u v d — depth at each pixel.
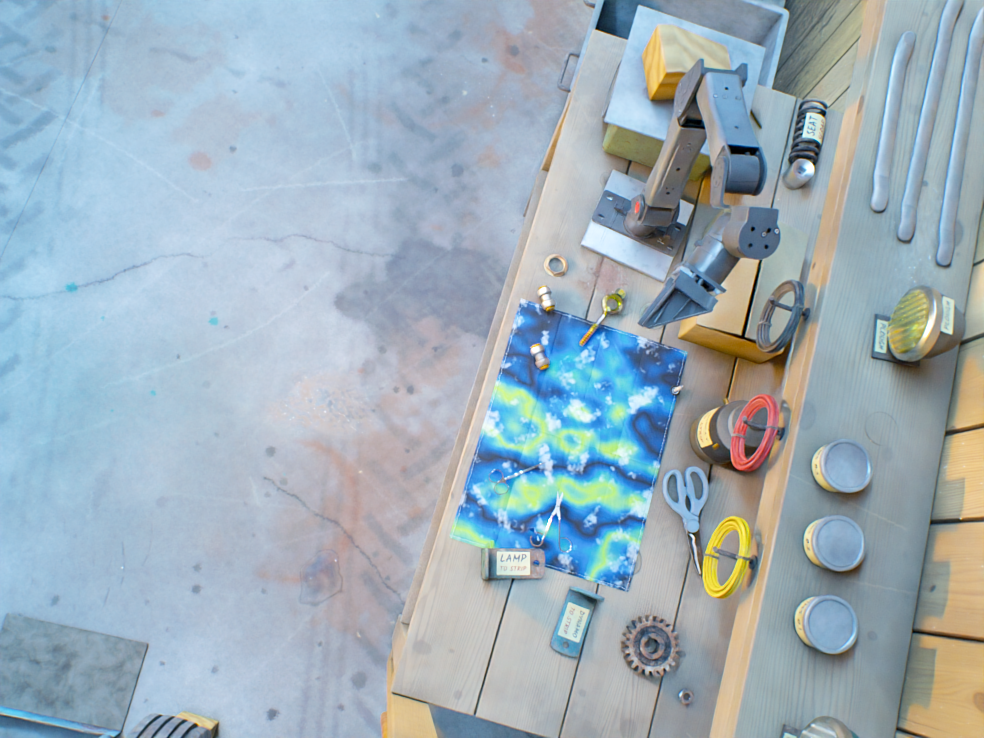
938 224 1.327
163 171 2.556
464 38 2.770
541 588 1.574
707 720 1.558
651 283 1.731
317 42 2.706
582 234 1.737
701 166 1.708
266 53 2.678
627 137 1.685
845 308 1.277
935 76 1.376
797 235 1.669
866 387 1.254
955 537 1.160
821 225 1.377
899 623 1.183
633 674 1.560
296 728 2.267
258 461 2.405
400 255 2.585
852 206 1.316
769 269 1.636
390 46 2.733
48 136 2.538
